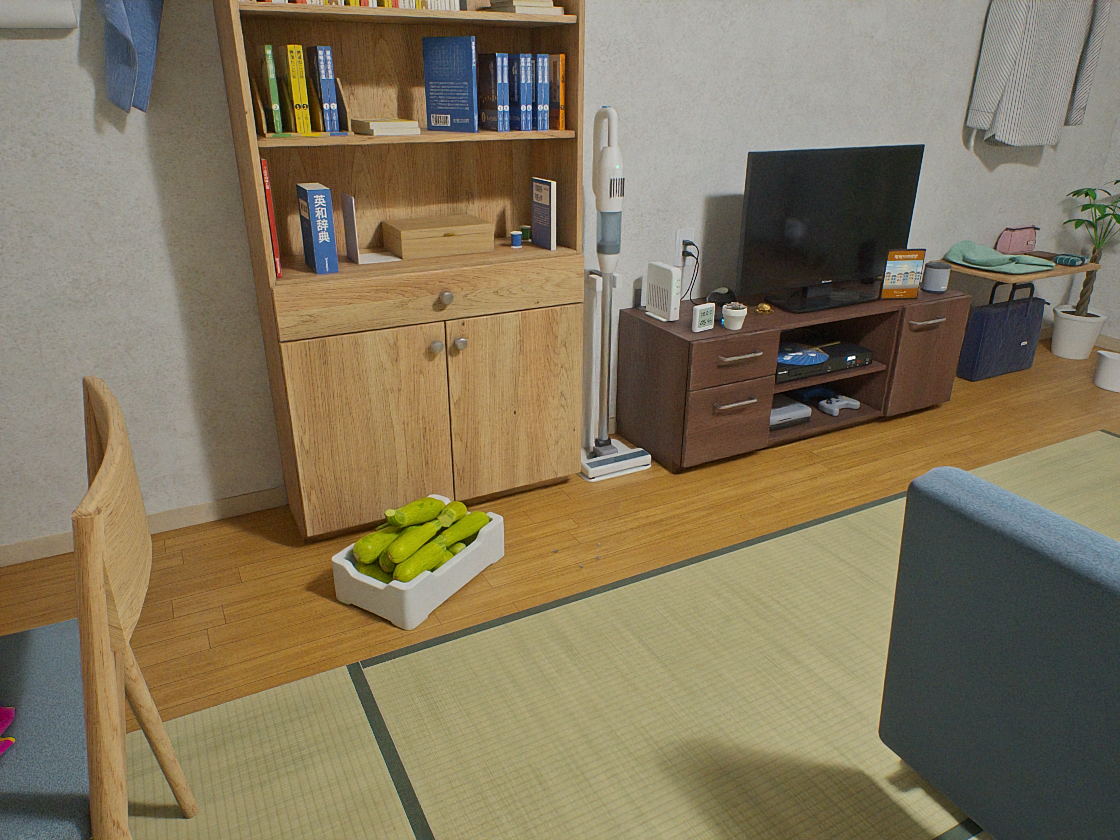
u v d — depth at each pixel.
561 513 2.244
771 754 1.448
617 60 2.279
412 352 1.978
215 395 2.086
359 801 1.350
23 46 1.655
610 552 2.061
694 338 2.299
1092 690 0.922
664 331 2.377
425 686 1.605
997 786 1.094
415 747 1.459
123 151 1.802
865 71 2.713
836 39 2.610
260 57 1.743
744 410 2.451
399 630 1.767
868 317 2.773
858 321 2.816
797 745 1.468
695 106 2.452
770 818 1.323
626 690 1.598
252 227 1.869
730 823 1.314
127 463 0.845
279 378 1.931
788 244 2.511
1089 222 3.320
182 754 1.441
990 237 3.333
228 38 1.661
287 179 1.973
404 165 2.094
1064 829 1.013
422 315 1.956
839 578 1.959
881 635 1.759
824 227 2.557
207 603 1.853
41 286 1.820
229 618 1.803
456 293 1.978
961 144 3.056
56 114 1.721
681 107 2.430
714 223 2.642
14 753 0.893
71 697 0.974
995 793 1.101
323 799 1.353
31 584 1.919
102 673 0.760
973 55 2.921
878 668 1.661
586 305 2.427
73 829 0.814
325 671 1.645
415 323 1.956
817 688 1.606
